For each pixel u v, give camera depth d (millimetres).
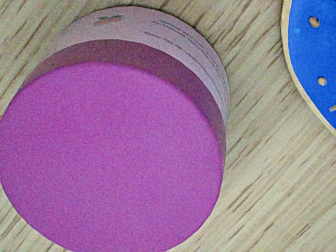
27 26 254
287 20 237
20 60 260
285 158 265
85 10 250
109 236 228
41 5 250
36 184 223
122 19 234
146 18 236
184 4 245
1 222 289
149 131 211
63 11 251
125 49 213
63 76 207
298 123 259
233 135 263
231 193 273
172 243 226
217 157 212
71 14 251
